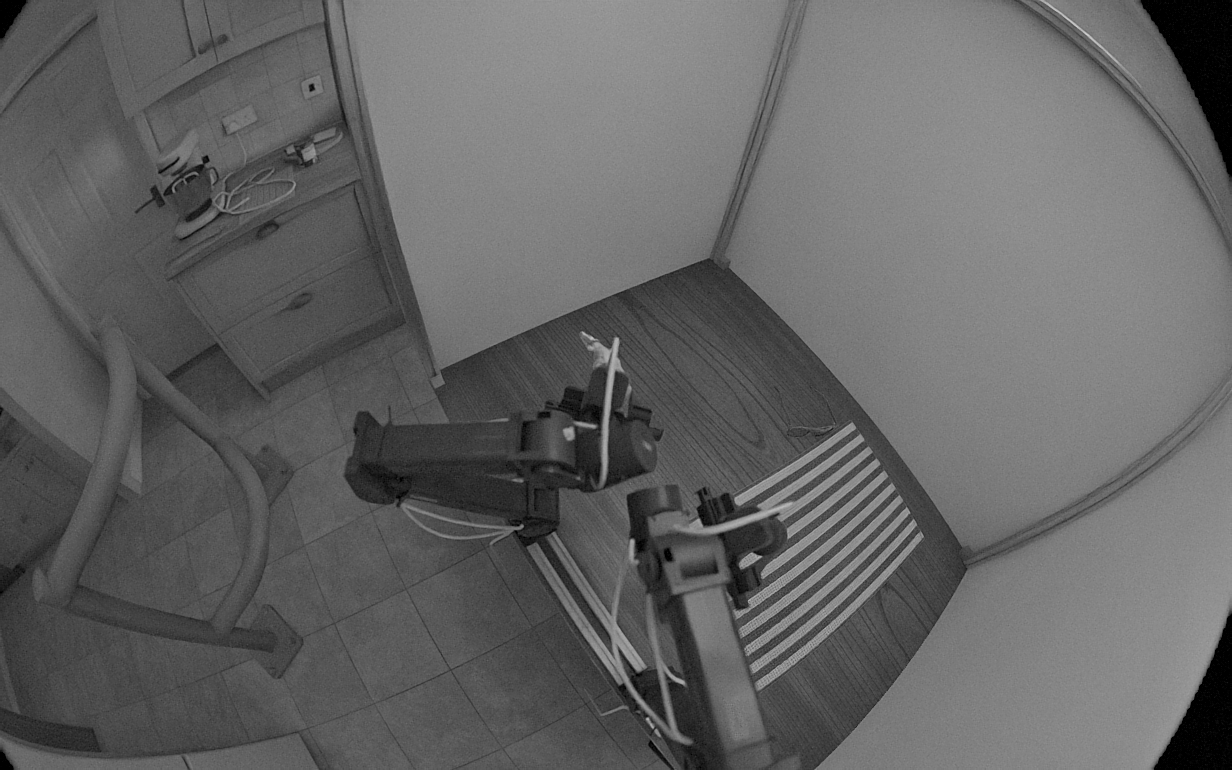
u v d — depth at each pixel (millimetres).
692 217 1039
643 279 1146
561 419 480
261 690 1034
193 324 1656
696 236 1117
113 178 829
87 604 372
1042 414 511
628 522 813
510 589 1399
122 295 1206
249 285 1240
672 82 656
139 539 1213
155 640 989
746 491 856
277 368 1593
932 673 532
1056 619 314
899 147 595
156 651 962
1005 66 293
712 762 260
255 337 1413
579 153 704
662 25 537
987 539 702
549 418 496
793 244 978
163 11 402
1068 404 444
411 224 634
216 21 583
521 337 1030
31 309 655
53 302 821
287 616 1223
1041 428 519
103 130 642
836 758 518
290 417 1667
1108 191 226
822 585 748
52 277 759
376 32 354
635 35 538
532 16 441
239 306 1266
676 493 475
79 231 814
